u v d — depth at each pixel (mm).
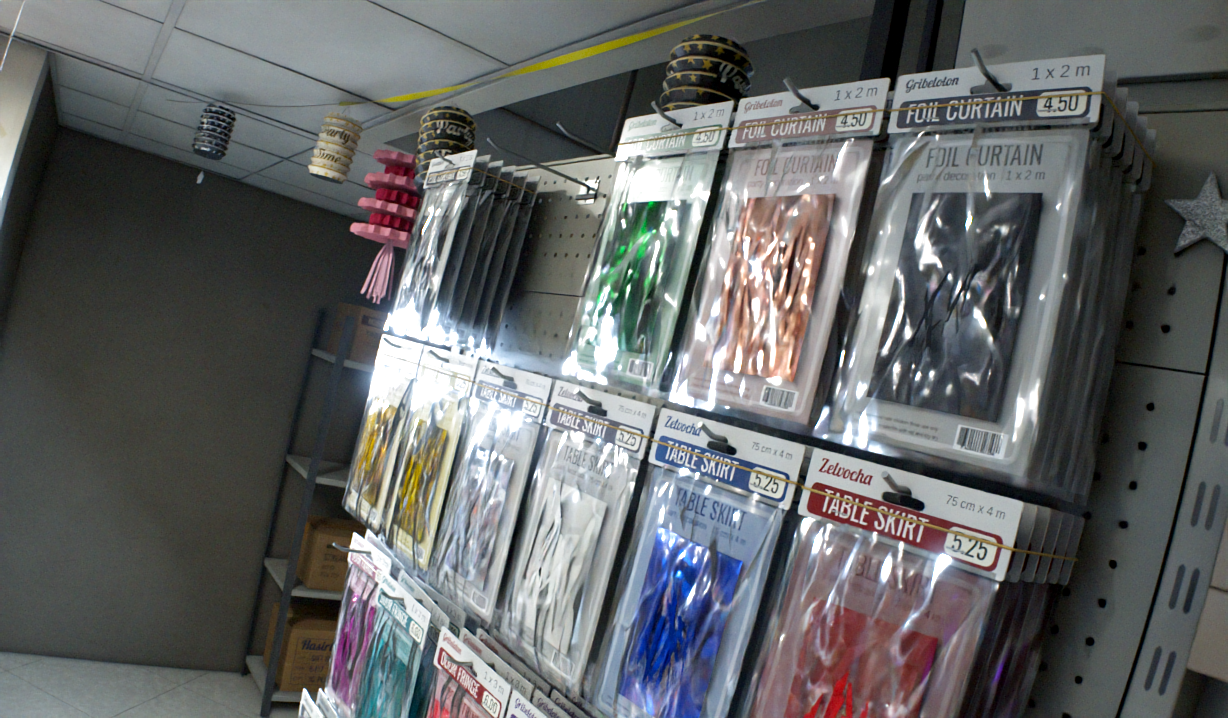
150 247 3507
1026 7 640
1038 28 628
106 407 3483
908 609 430
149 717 3250
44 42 1879
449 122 1389
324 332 4089
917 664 413
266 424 3972
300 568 3873
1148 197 473
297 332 4004
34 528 3332
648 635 569
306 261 3977
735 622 524
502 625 733
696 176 651
